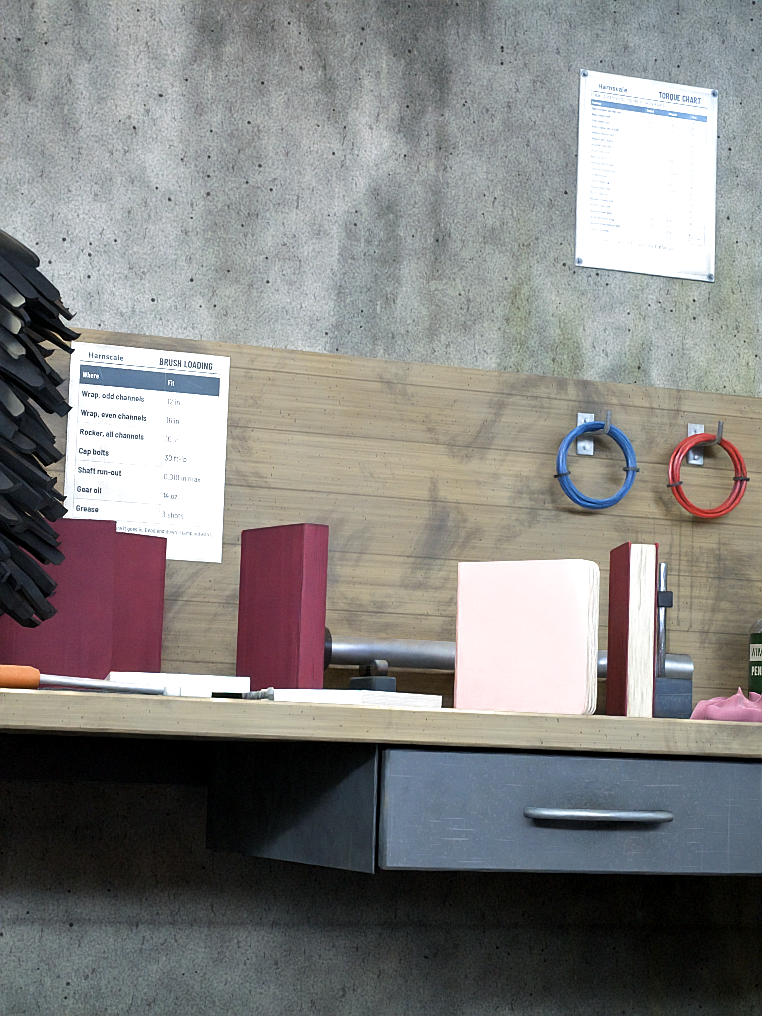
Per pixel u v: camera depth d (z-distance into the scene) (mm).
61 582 2922
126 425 3194
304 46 3380
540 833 2642
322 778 2746
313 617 2876
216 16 3335
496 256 3463
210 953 3215
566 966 3407
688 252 3577
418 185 3427
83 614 2923
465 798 2612
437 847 2595
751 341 3609
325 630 3131
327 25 3396
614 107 3551
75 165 3241
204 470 3229
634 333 3536
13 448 2699
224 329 3299
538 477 3415
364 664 3160
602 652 3286
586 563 2754
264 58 3356
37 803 3146
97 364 3186
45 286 2700
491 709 2811
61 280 3219
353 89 3402
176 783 3130
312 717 2534
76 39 3257
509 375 3412
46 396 2697
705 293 3587
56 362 3168
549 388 3434
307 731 2530
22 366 2595
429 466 3354
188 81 3311
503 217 3473
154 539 3118
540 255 3490
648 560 2965
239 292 3312
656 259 3555
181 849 3213
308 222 3359
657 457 3489
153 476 3202
